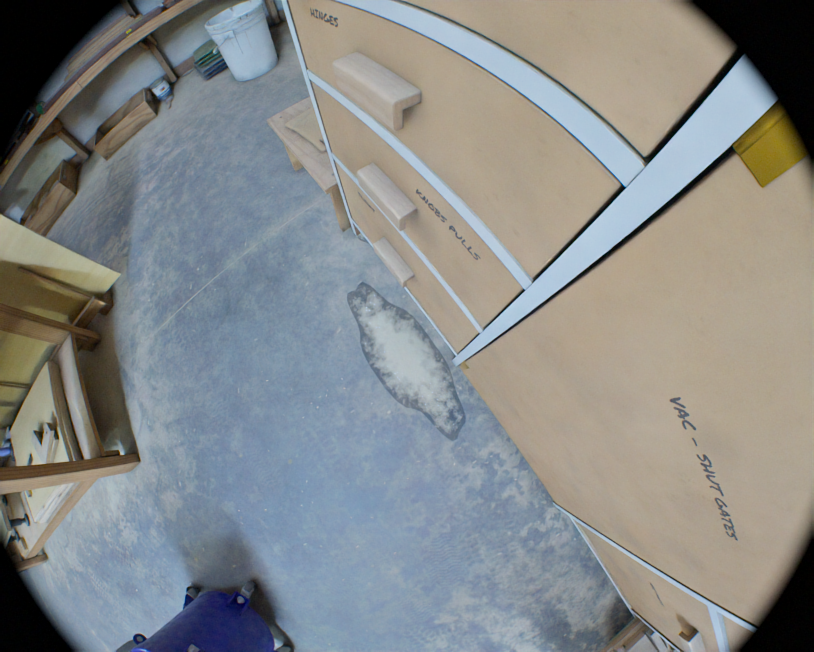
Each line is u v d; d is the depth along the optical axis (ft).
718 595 0.519
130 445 2.445
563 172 0.483
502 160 0.607
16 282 1.373
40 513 1.575
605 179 0.409
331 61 0.846
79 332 2.297
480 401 2.521
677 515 0.681
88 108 2.622
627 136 0.315
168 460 2.428
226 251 2.804
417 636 2.122
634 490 0.906
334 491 2.399
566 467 1.518
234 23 2.298
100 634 1.833
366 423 2.499
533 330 1.012
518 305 0.990
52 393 1.843
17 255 1.242
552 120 0.416
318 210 2.860
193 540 2.281
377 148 1.120
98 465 1.819
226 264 2.777
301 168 2.973
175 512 2.330
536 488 2.378
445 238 1.177
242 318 2.671
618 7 0.165
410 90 0.638
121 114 3.222
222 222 2.873
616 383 0.728
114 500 2.318
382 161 1.173
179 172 3.065
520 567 2.244
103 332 2.680
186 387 2.559
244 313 2.679
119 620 1.959
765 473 0.307
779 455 0.267
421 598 2.208
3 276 1.184
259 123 3.161
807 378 0.190
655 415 0.623
